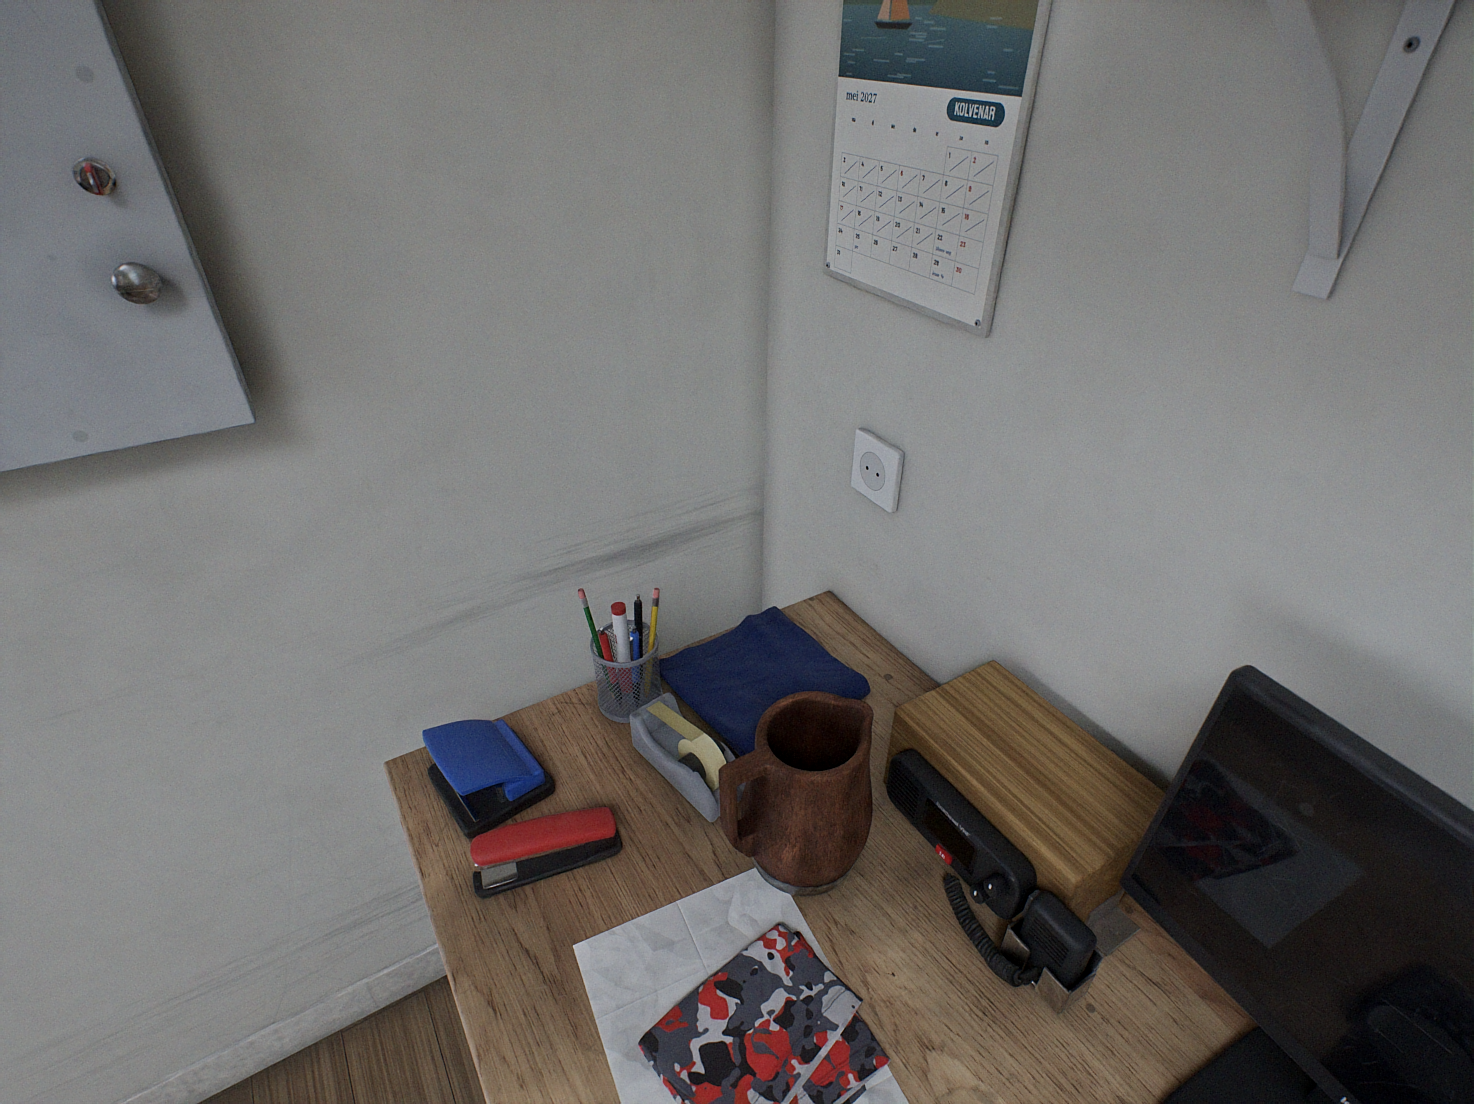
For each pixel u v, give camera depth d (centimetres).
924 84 75.4
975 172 73.4
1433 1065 46.8
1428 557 52.6
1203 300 60.1
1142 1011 69.6
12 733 86.4
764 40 92.5
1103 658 78.8
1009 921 76.4
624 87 86.9
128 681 90.2
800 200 98.0
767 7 90.8
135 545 83.6
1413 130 46.8
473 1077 131.8
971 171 73.8
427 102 78.0
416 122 78.3
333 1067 132.7
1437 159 46.3
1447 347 48.5
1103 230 65.3
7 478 75.0
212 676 95.1
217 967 117.3
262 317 79.5
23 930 98.3
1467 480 49.6
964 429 85.7
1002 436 81.4
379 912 129.4
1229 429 61.3
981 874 73.7
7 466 67.7
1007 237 73.5
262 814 108.3
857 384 99.4
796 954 72.3
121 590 85.1
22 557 78.8
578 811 80.3
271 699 100.6
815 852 72.5
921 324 86.5
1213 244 58.3
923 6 72.8
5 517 76.4
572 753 92.8
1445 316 48.1
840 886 79.2
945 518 92.8
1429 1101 47.4
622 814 85.9
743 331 111.0
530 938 74.3
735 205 100.9
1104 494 72.9
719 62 91.0
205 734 98.2
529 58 80.7
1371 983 49.0
